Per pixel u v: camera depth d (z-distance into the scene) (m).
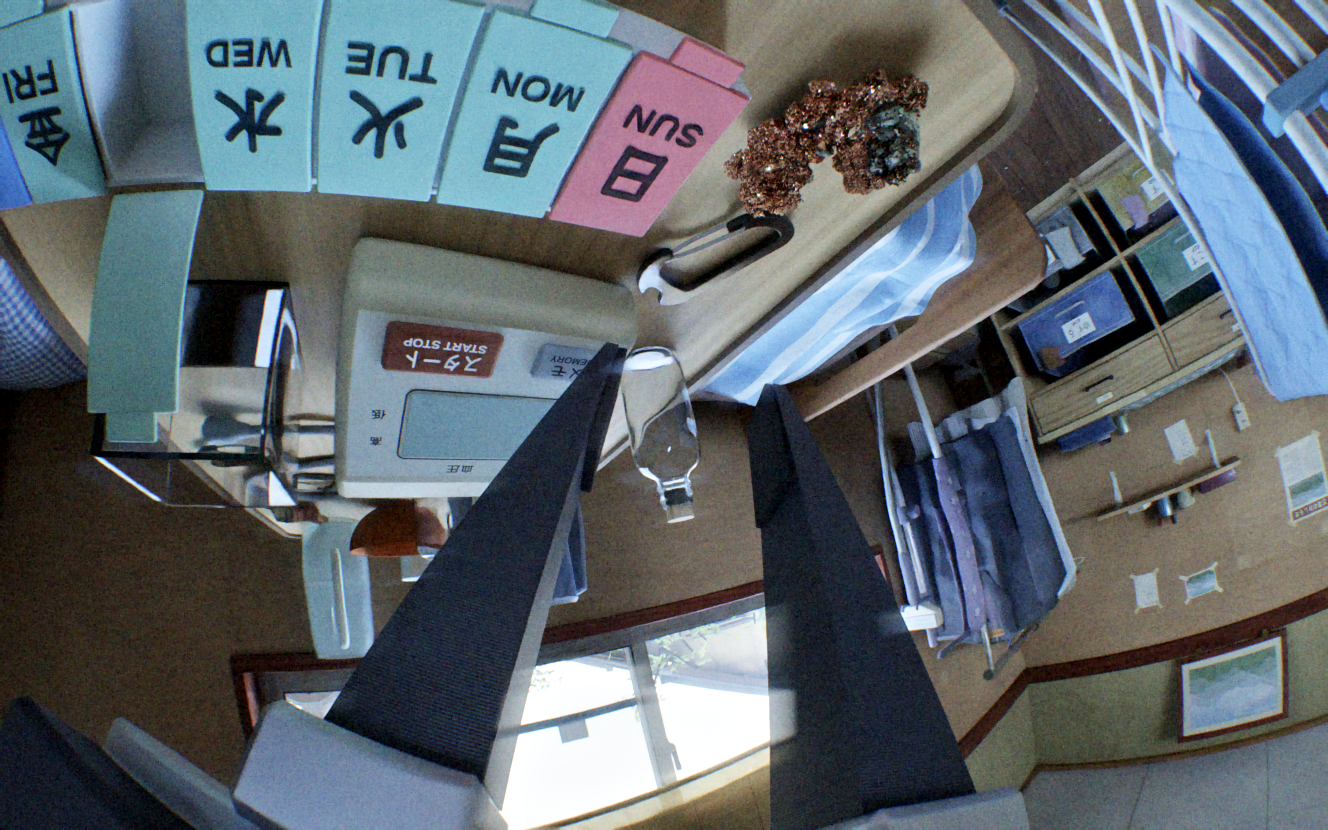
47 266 0.068
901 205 0.194
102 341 0.061
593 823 0.795
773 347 0.850
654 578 1.081
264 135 0.071
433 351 0.161
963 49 0.115
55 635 0.309
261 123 0.068
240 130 0.067
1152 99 0.813
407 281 0.146
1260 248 0.188
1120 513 1.461
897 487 1.281
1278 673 0.647
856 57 0.120
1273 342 0.223
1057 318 1.361
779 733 0.058
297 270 0.147
